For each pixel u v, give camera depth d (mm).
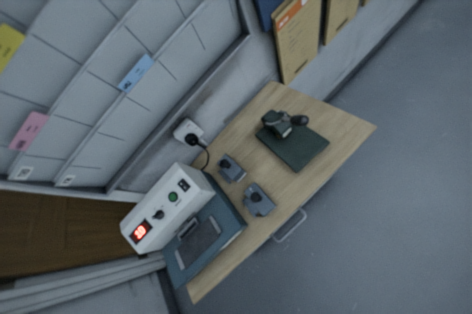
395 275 744
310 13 512
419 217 778
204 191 425
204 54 400
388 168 918
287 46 549
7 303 583
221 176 575
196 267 420
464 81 871
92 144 355
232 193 529
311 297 868
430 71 981
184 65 383
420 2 1143
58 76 259
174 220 426
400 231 795
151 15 279
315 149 434
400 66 1085
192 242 451
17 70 218
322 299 842
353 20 767
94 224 1112
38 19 200
